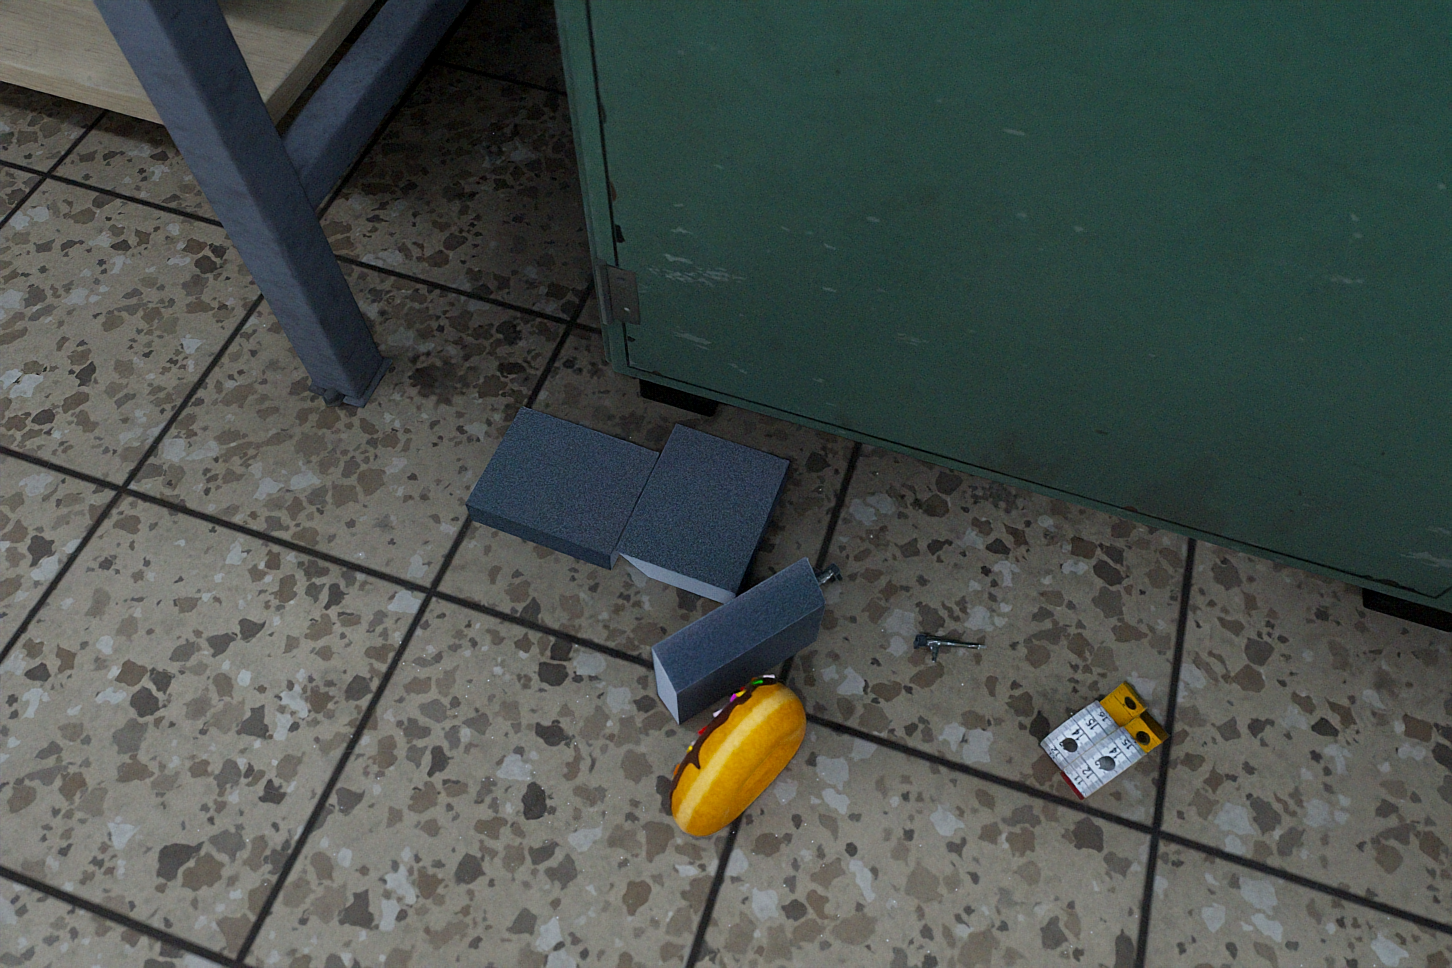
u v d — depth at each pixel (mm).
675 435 746
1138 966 601
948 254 521
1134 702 638
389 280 847
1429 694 684
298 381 797
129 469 756
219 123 556
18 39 673
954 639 699
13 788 642
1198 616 710
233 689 675
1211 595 718
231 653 687
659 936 605
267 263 658
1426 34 360
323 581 714
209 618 699
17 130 928
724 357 661
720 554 699
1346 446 544
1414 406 505
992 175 471
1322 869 629
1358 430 531
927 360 597
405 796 643
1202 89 403
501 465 732
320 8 692
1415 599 638
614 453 738
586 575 719
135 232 870
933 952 603
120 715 666
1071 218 477
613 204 572
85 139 923
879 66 442
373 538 731
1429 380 488
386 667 684
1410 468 542
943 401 625
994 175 471
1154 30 390
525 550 728
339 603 706
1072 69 414
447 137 930
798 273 570
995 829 638
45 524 733
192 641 691
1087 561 729
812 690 680
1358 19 363
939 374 604
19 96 949
